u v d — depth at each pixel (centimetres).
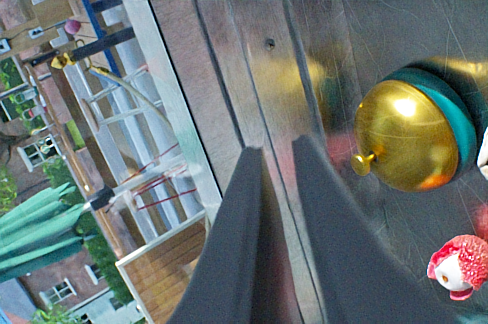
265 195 6.0
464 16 25.5
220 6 30.4
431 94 28.6
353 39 34.6
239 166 6.3
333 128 36.4
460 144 28.5
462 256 30.7
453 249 31.4
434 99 28.5
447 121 27.7
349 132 37.3
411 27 29.2
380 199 41.3
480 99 27.3
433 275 33.3
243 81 32.7
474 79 27.0
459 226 34.1
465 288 31.0
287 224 38.3
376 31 32.1
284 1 32.6
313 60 33.7
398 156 28.9
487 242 32.3
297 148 6.4
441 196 34.3
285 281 6.1
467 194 31.9
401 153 28.7
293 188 37.1
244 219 5.2
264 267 5.1
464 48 26.5
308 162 5.9
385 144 29.1
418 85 29.2
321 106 35.2
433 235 37.4
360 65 35.3
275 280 5.5
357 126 31.6
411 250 41.1
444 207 34.6
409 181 29.7
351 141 37.7
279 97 34.2
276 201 7.0
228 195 5.7
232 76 32.2
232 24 31.1
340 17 33.8
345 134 37.2
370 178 39.9
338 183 5.4
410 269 42.7
